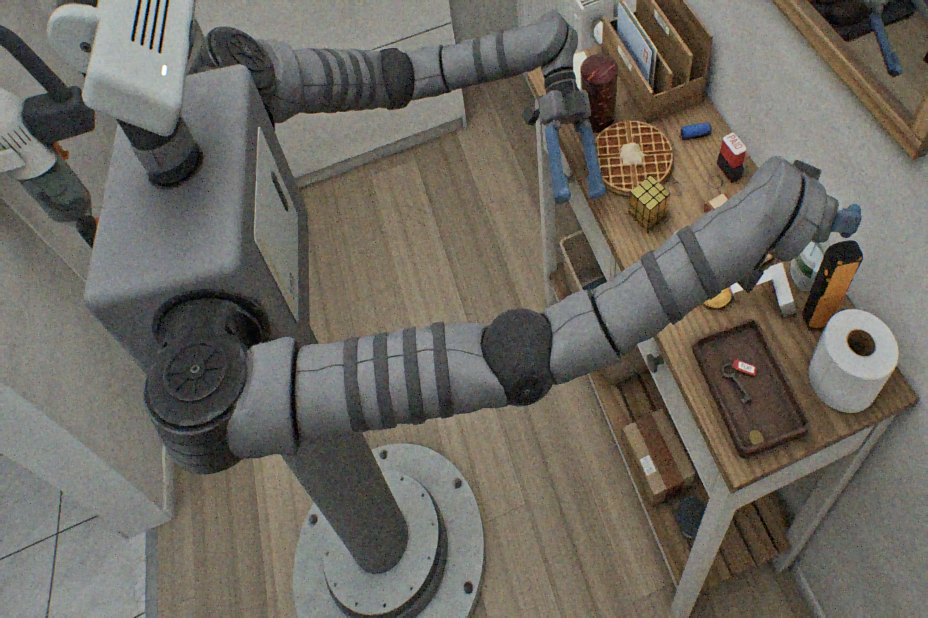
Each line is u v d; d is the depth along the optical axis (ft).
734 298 3.986
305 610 5.847
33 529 6.625
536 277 7.623
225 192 2.634
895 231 3.513
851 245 3.497
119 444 5.932
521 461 6.523
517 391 2.519
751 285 2.793
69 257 5.991
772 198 2.317
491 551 6.116
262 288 2.702
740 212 2.398
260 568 6.221
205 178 2.683
